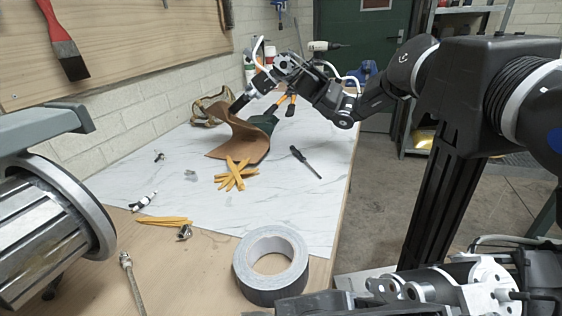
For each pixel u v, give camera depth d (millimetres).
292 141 847
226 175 661
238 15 1393
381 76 534
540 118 247
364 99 581
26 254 245
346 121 651
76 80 613
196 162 763
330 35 2538
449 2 1981
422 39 452
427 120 456
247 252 398
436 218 456
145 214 569
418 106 429
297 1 2323
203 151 825
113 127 783
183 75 1047
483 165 403
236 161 725
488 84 301
